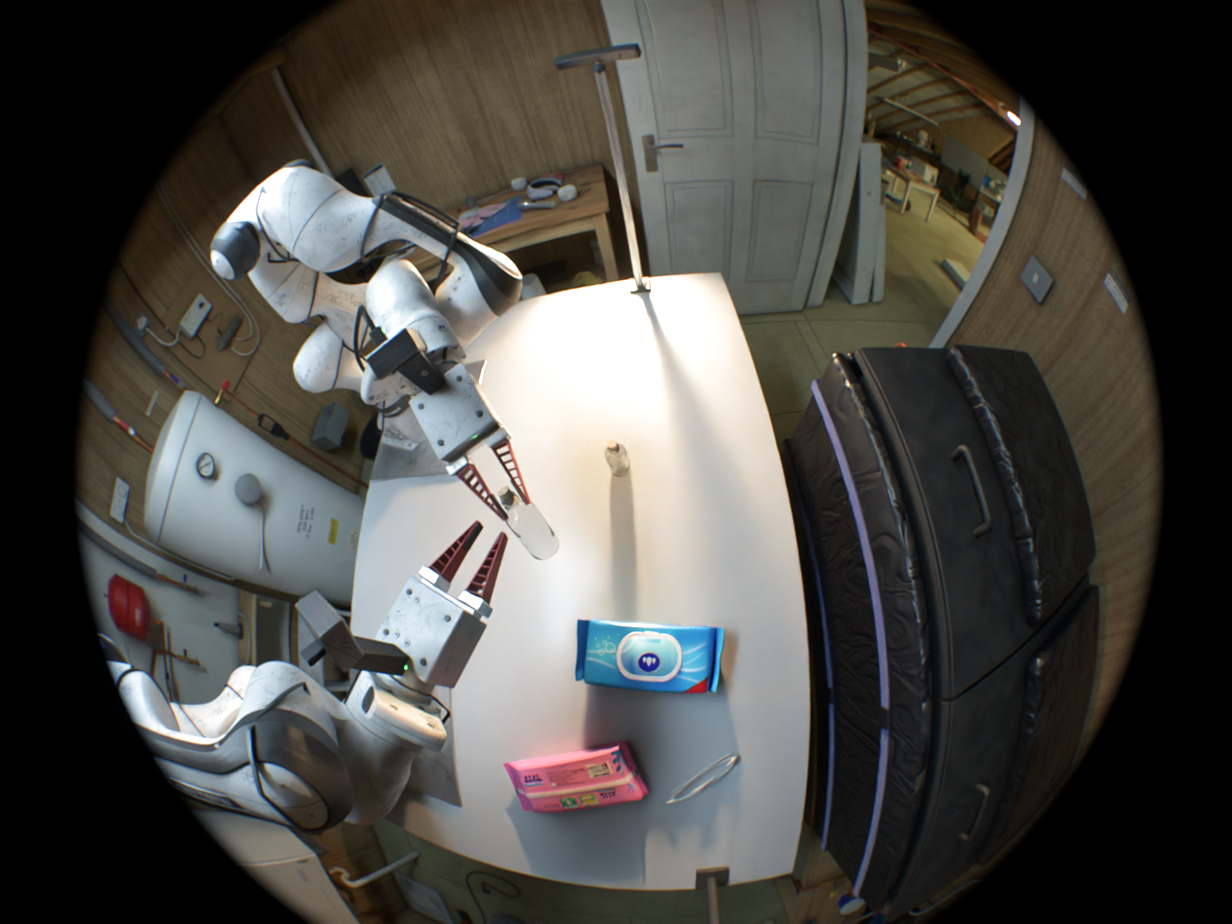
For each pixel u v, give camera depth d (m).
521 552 0.631
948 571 0.292
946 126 1.854
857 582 0.491
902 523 0.371
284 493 0.790
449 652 0.250
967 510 0.313
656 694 0.492
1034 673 0.146
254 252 0.195
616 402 0.732
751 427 0.658
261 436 1.017
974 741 0.168
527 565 0.619
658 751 0.447
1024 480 0.255
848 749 0.425
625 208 0.652
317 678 0.783
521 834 0.386
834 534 0.582
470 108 0.797
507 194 1.172
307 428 1.340
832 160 0.847
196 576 0.526
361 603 0.634
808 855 0.409
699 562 0.573
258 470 0.685
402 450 0.779
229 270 0.176
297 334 1.220
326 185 0.202
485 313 0.405
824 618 0.620
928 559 0.341
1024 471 0.259
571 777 0.406
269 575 0.726
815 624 0.676
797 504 0.774
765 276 1.496
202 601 0.524
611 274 1.246
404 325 0.309
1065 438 0.239
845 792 0.378
